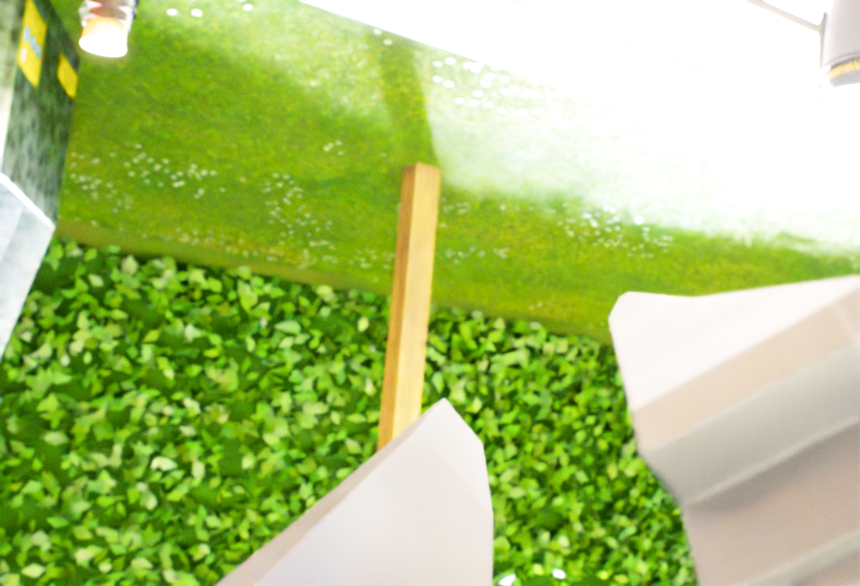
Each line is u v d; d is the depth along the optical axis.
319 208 3.896
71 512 4.485
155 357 4.791
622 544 5.881
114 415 4.724
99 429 4.574
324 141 3.199
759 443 0.084
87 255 4.747
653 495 6.134
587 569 5.715
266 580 0.119
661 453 0.085
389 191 3.613
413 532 0.146
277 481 5.109
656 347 0.110
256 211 4.007
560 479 5.805
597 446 6.038
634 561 5.887
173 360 4.901
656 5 0.568
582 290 4.891
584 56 0.638
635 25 0.592
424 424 0.161
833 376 0.082
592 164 3.195
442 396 5.498
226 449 4.983
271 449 5.104
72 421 4.631
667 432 0.085
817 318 0.085
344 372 5.328
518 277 4.742
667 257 4.170
